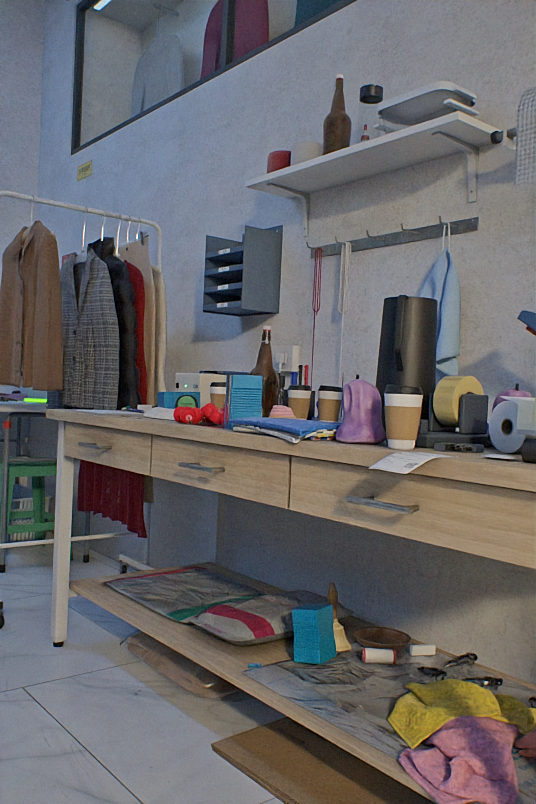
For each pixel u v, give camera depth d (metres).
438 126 1.762
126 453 1.913
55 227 4.097
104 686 2.005
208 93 2.906
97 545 3.595
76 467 3.807
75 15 3.966
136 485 2.705
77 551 3.584
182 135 3.053
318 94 2.393
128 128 3.434
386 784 1.533
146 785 1.519
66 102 4.014
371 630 1.913
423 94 1.820
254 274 2.451
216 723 1.814
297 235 2.460
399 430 1.209
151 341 2.720
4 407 3.024
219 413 1.714
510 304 1.816
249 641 1.760
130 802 1.455
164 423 1.726
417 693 1.503
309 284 2.407
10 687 1.971
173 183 3.102
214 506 2.653
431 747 1.326
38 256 2.515
